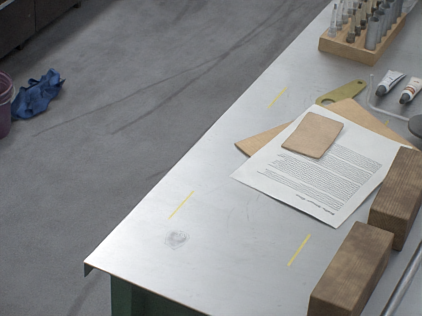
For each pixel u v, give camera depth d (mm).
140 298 1631
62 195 3026
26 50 3684
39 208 2972
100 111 3390
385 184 1637
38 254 2812
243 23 3920
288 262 1581
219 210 1674
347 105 1930
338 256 1492
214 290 1523
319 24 2197
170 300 1554
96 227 2918
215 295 1514
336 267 1473
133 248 1589
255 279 1546
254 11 4004
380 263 1505
